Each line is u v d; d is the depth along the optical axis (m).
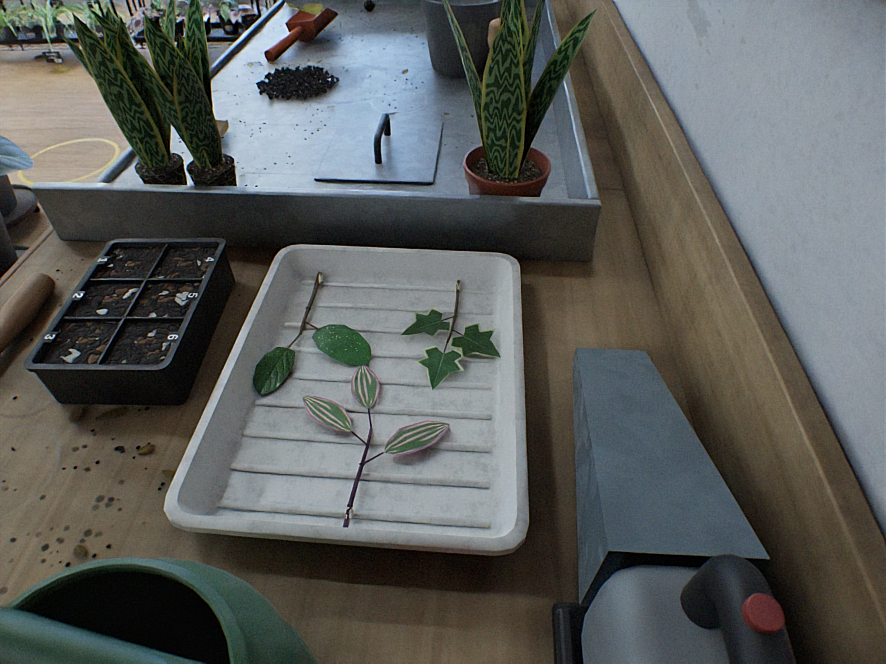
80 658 0.146
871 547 0.244
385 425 0.435
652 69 0.677
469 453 0.417
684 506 0.296
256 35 1.099
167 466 0.411
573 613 0.327
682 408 0.449
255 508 0.383
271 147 0.757
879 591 0.231
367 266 0.555
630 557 0.347
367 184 0.686
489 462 0.411
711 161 0.492
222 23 3.425
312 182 0.690
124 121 0.569
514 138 0.540
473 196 0.544
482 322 0.516
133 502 0.390
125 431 0.433
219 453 0.408
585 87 0.916
